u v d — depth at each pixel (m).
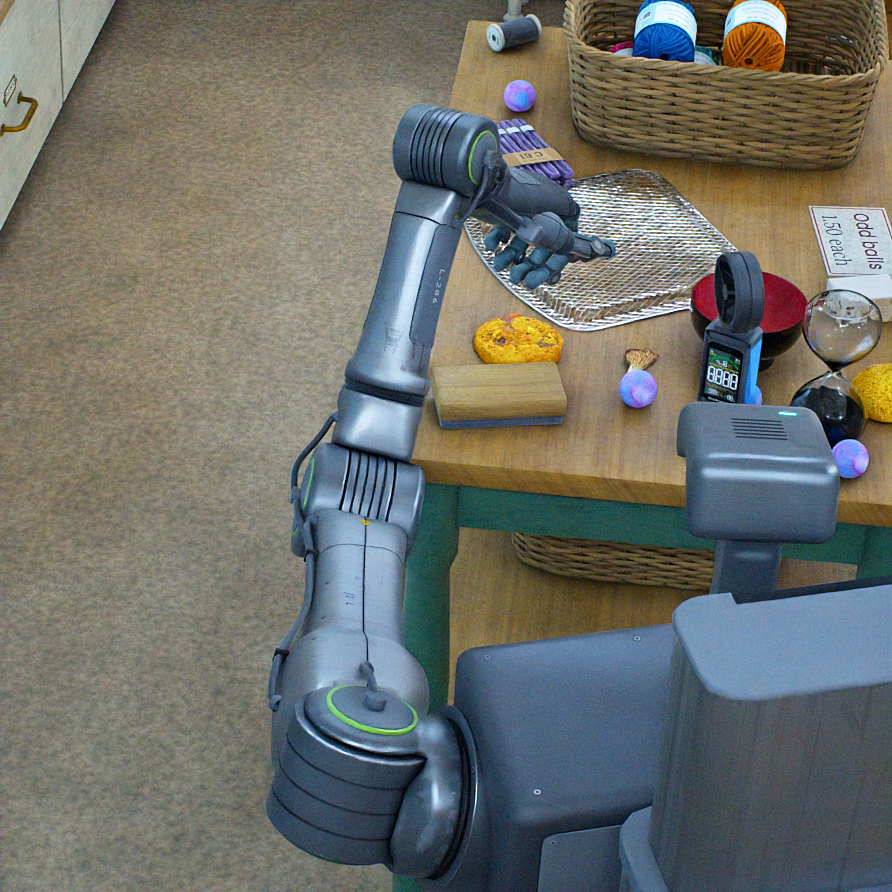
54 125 4.270
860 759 1.530
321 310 3.833
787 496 1.616
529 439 2.329
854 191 2.727
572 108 2.795
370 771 1.738
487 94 2.869
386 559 2.061
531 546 2.975
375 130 4.293
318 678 1.831
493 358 2.419
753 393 2.282
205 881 2.859
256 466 3.507
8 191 3.849
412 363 2.188
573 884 1.714
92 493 3.442
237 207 4.070
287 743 1.774
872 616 1.538
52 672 3.140
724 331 2.243
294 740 1.764
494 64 2.930
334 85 4.420
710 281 2.455
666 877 1.600
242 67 4.463
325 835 1.757
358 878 2.875
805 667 1.497
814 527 1.622
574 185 2.686
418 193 2.189
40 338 3.743
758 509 1.619
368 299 3.863
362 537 2.080
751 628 1.524
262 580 3.306
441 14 4.664
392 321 2.180
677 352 2.456
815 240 2.639
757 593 1.560
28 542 3.349
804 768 1.522
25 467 3.483
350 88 4.413
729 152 2.750
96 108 4.323
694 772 1.527
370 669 1.810
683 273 2.574
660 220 2.658
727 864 1.560
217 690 3.127
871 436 2.355
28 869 2.860
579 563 2.970
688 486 1.627
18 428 3.557
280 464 3.513
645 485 2.287
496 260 2.396
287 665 1.885
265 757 3.033
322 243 3.990
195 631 3.217
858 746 1.522
